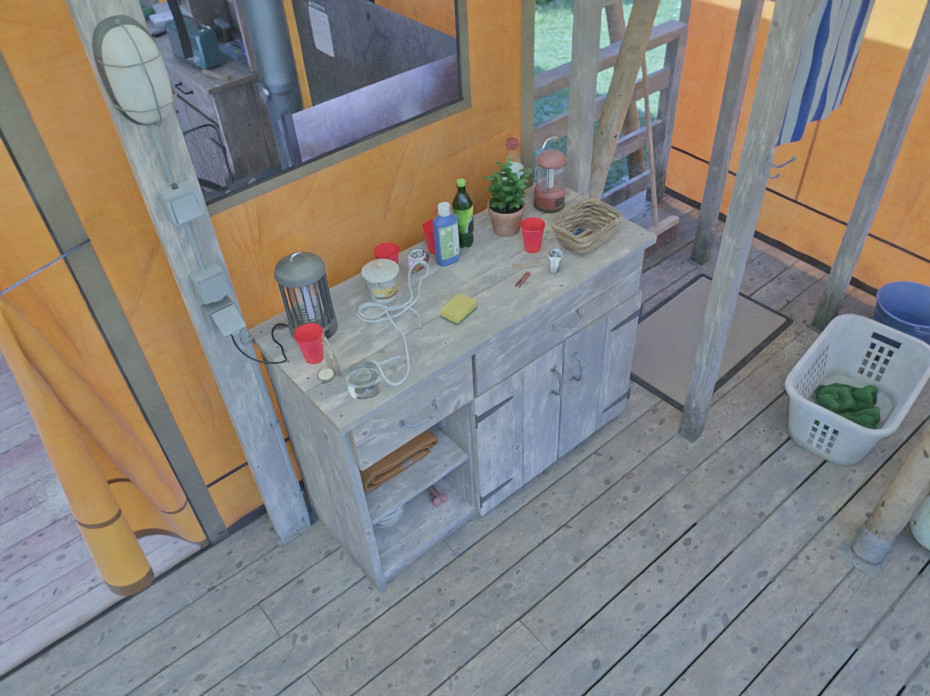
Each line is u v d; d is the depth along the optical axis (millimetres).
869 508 2622
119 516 2052
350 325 2095
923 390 3012
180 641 2364
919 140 2959
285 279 1896
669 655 2273
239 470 2512
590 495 2707
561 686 2218
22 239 1688
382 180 2275
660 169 3917
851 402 2870
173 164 1658
